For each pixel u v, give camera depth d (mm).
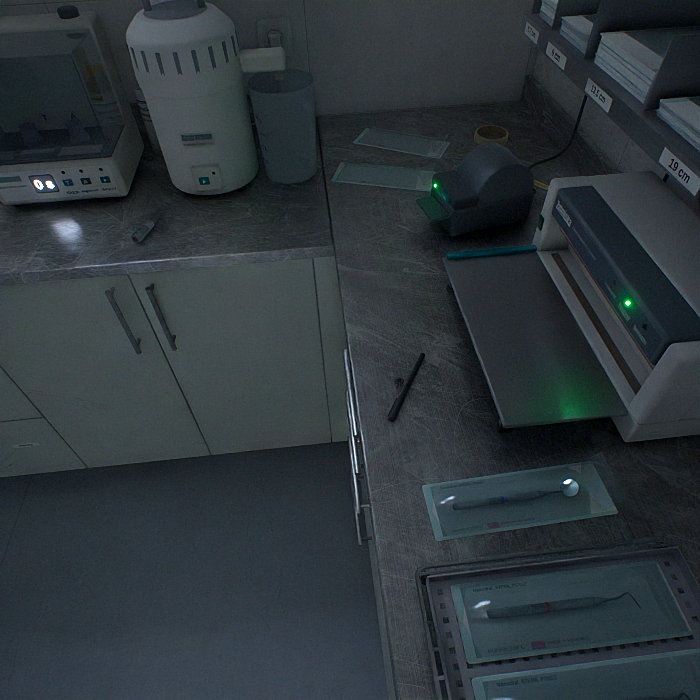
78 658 1331
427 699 507
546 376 704
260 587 1437
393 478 670
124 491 1647
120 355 1228
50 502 1628
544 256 880
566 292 817
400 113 1411
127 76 1293
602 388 687
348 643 1337
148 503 1617
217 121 1018
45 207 1137
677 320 593
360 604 1400
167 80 943
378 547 610
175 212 1109
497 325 772
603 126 1089
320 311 1188
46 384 1278
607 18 646
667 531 613
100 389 1314
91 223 1089
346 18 1248
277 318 1190
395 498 651
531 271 854
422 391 764
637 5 638
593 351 732
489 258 880
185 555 1503
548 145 1265
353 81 1359
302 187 1164
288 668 1303
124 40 1233
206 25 920
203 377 1322
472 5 1255
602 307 792
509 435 709
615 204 757
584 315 781
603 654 504
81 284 1057
